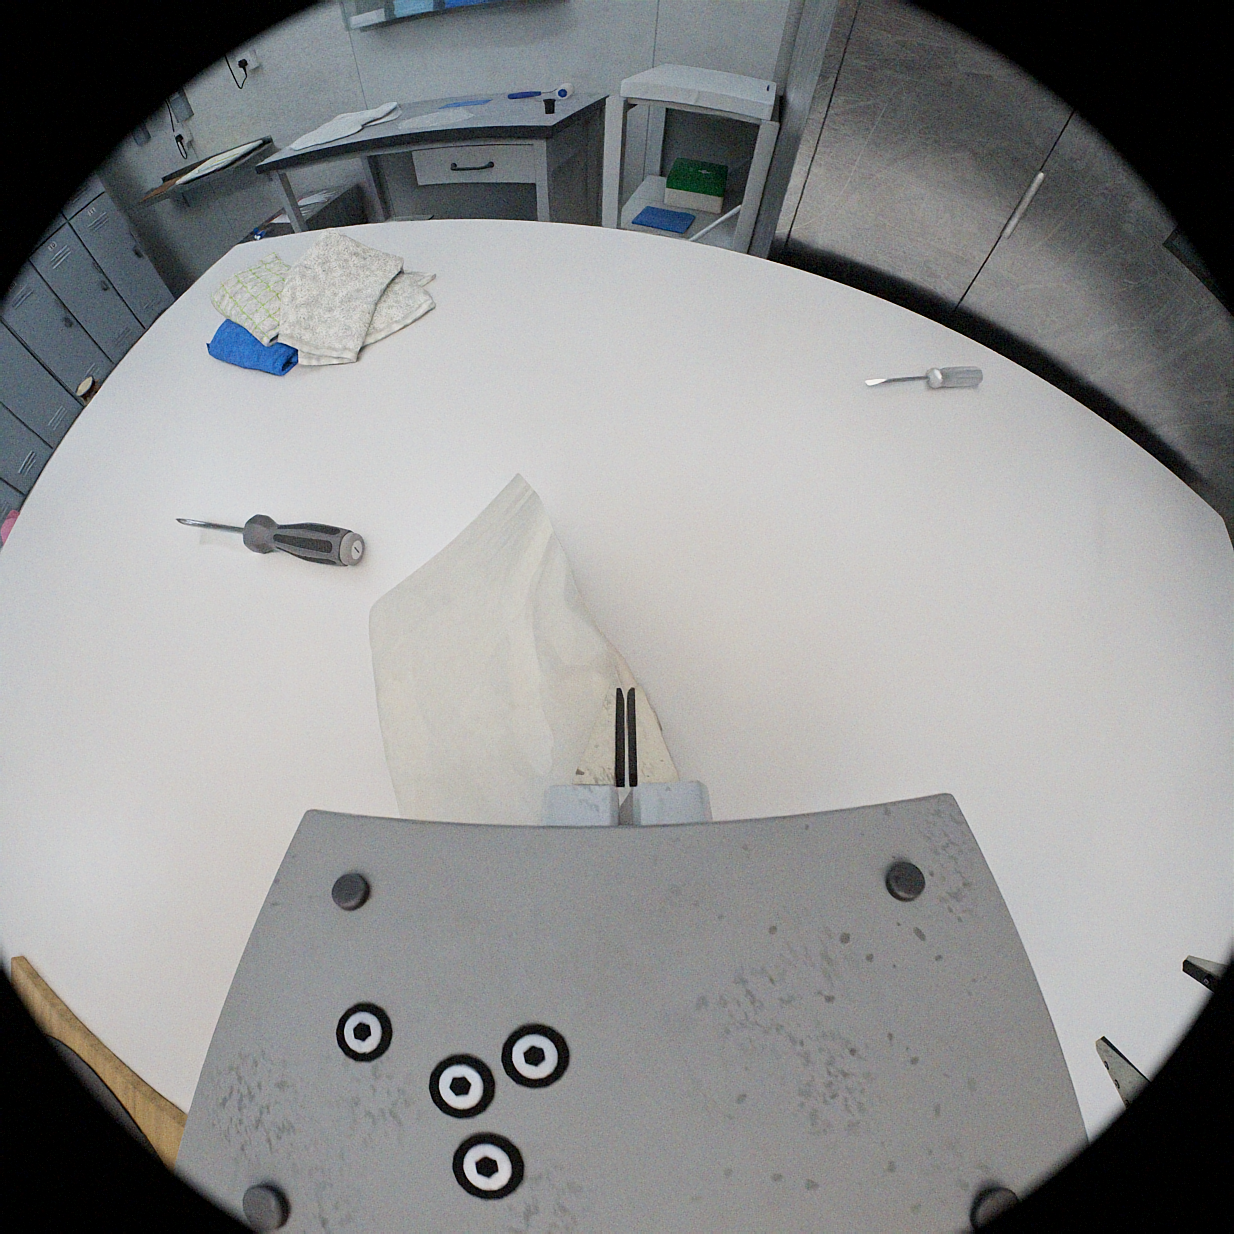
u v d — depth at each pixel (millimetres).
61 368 1205
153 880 220
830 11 205
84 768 239
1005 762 276
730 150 1142
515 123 830
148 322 1623
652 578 311
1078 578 336
